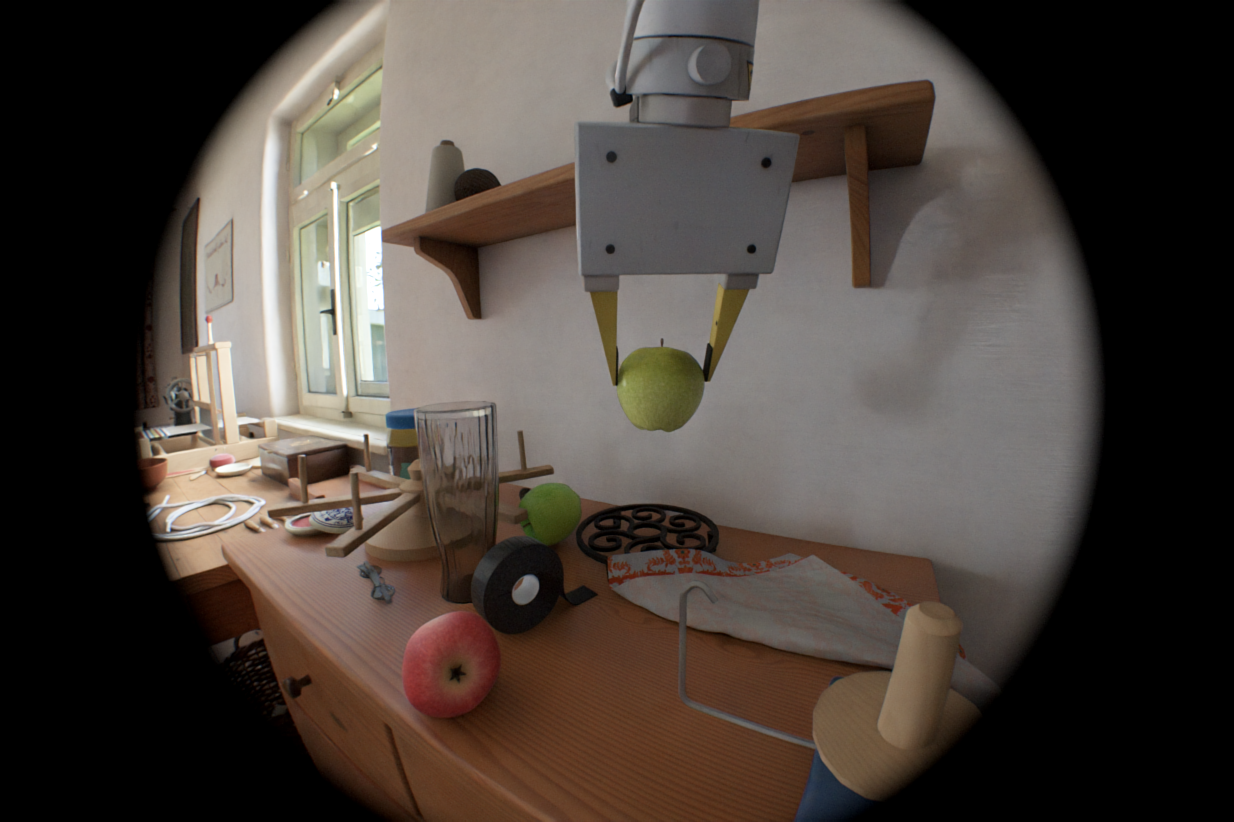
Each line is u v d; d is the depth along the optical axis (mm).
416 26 852
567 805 210
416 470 565
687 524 607
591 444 713
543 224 665
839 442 514
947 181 419
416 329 933
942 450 454
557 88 671
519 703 290
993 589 432
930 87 296
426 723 267
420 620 389
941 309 440
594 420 704
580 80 646
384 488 933
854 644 308
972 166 403
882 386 482
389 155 934
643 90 218
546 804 210
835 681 231
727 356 576
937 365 449
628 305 647
